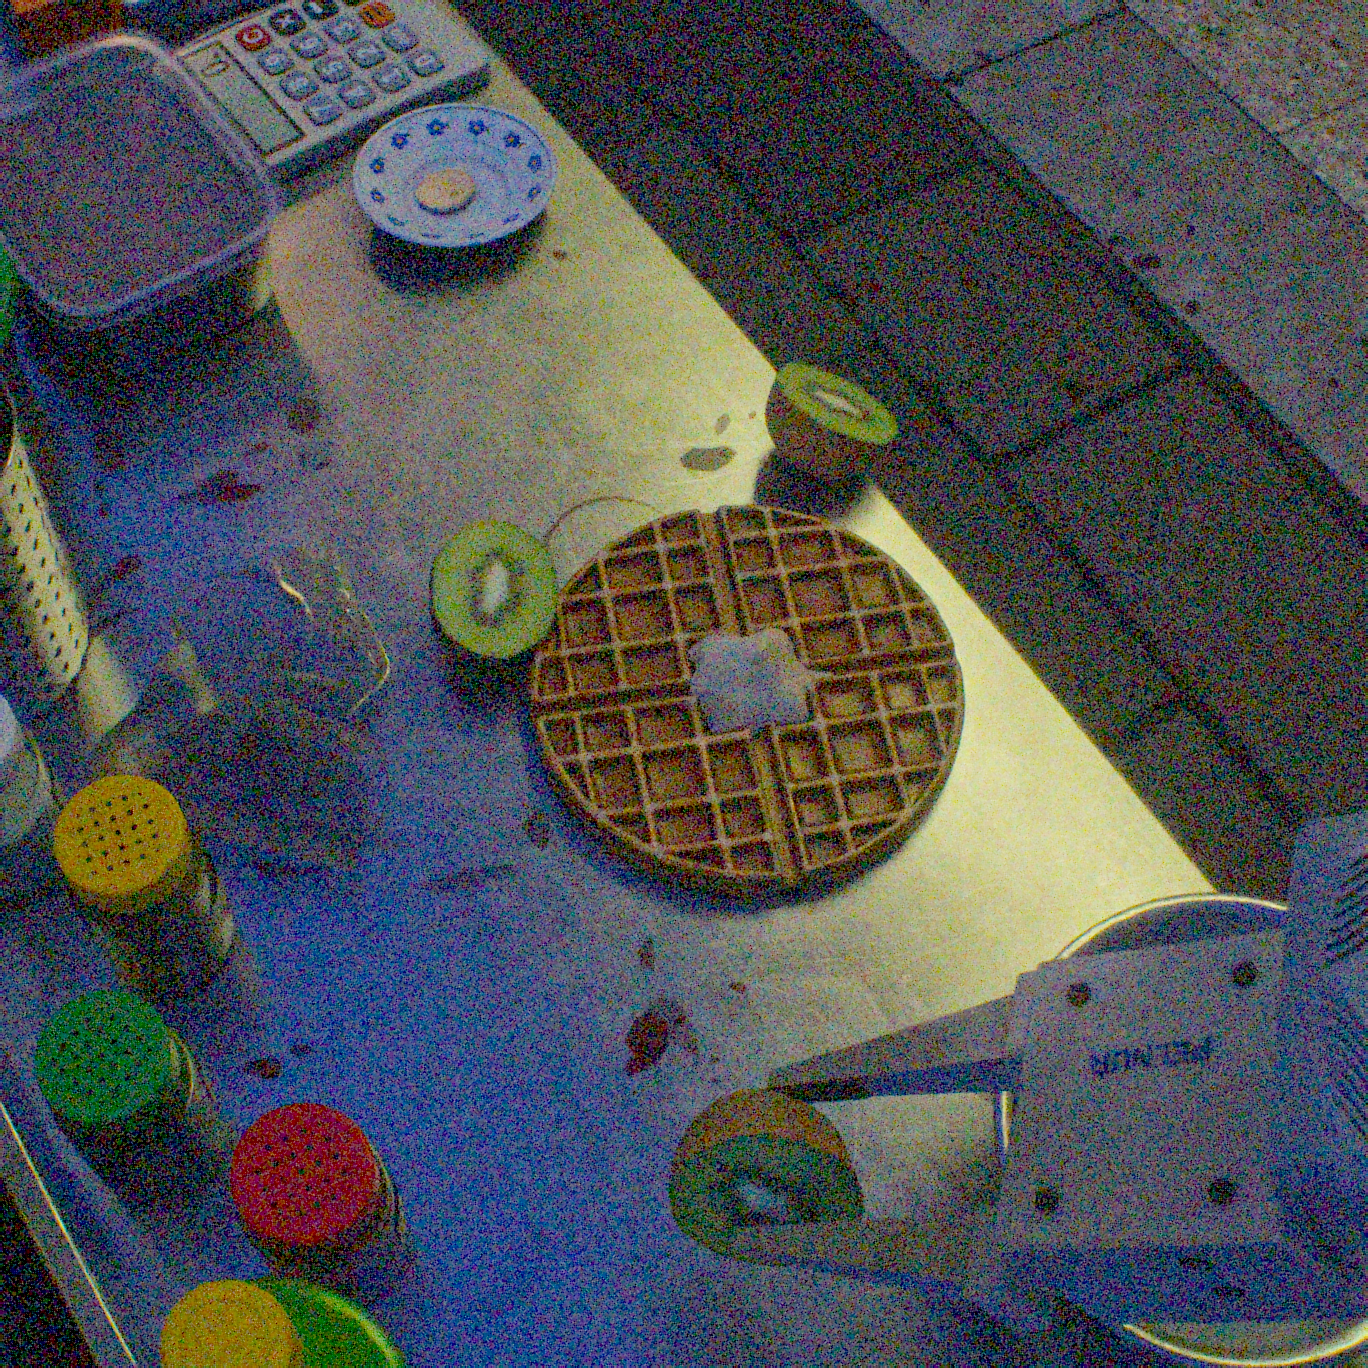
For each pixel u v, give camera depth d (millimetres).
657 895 734
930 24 2318
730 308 2053
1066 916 737
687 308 889
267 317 876
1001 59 2296
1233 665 1847
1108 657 1845
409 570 806
